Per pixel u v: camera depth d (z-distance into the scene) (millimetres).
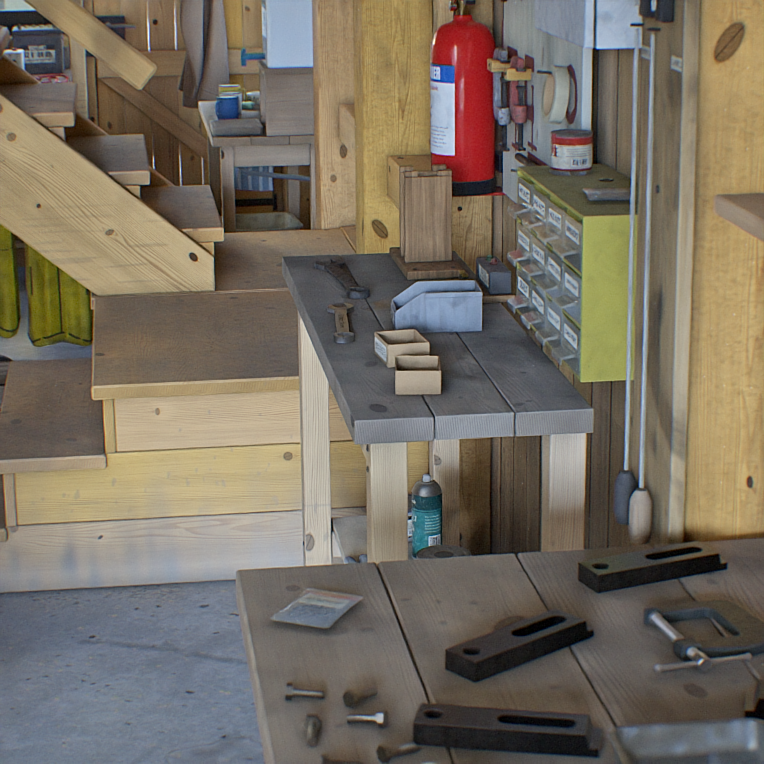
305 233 6437
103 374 4731
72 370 5445
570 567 2502
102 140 6148
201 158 8704
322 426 4258
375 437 3026
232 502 4773
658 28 2477
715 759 1961
